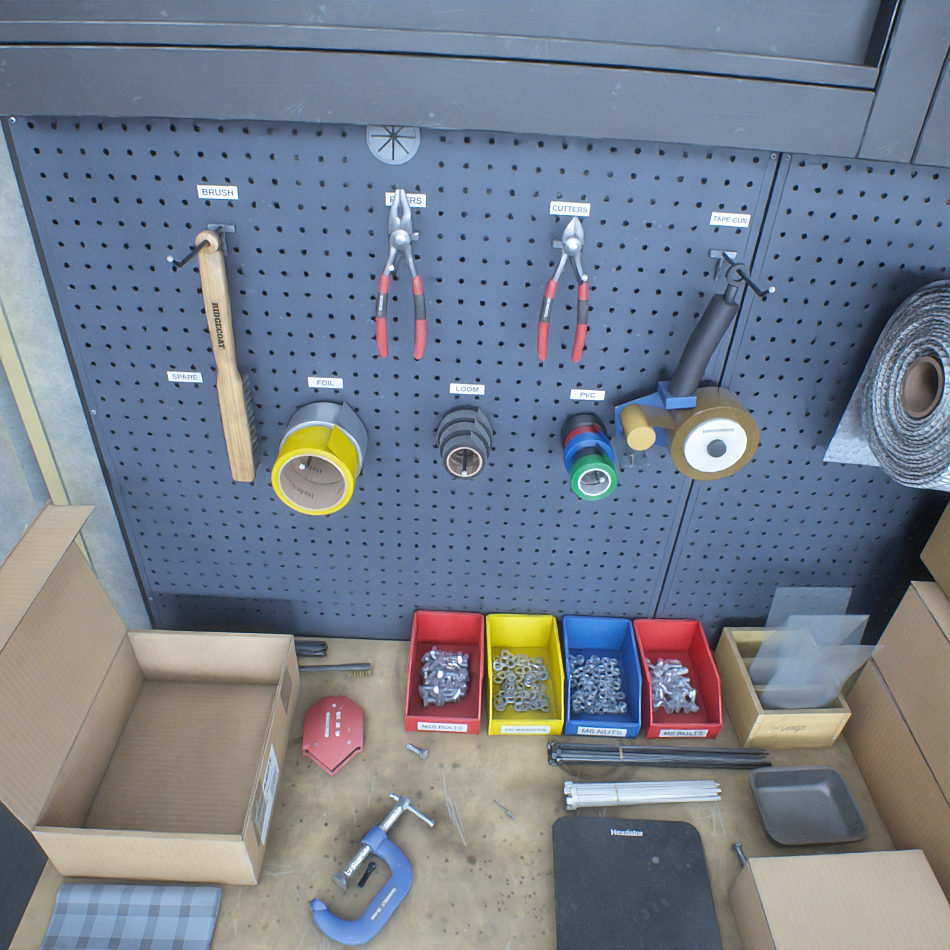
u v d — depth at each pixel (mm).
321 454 800
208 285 742
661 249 778
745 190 740
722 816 929
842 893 765
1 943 1283
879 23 459
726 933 809
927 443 693
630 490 973
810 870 785
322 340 842
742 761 982
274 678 1050
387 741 998
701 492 975
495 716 1037
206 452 936
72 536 802
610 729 1006
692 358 775
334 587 1081
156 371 865
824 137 489
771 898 759
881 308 816
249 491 974
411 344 845
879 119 481
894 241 769
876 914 746
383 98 476
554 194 744
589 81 470
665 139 491
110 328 831
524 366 862
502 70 466
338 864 854
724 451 818
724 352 851
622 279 798
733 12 464
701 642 1093
